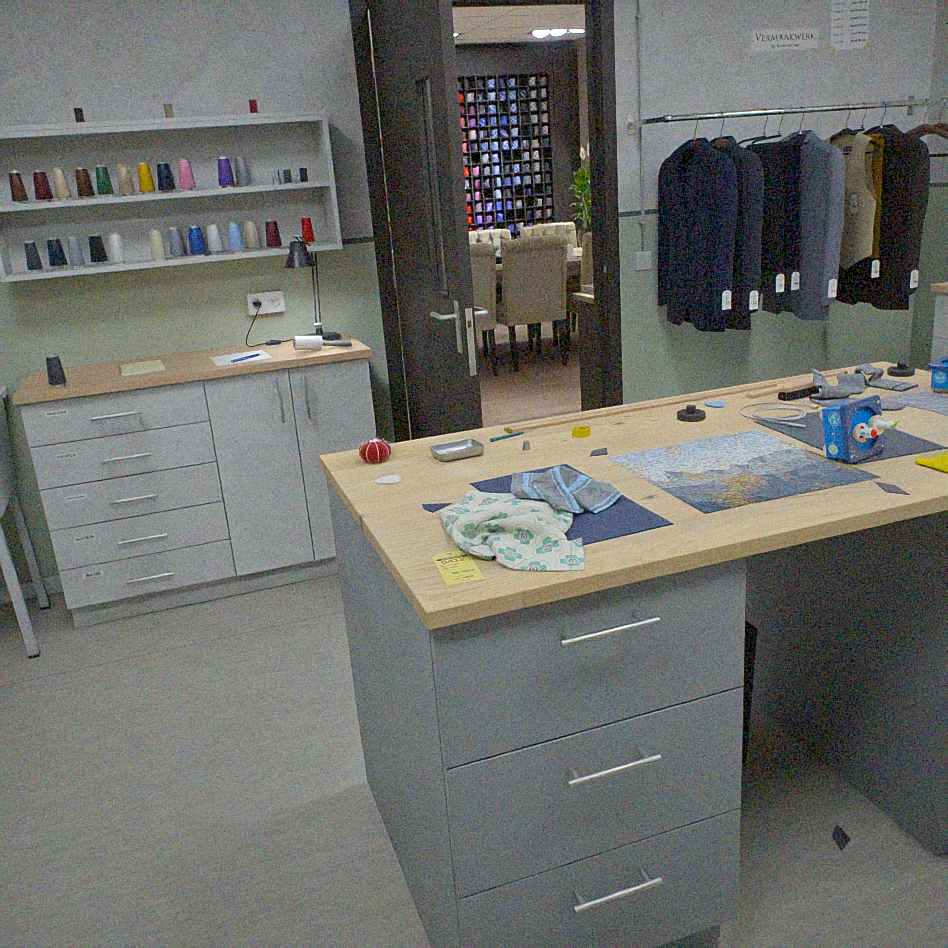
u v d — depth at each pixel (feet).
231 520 11.135
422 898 6.080
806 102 13.830
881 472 5.667
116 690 9.592
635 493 5.634
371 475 6.359
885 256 13.459
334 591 11.505
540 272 22.394
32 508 11.730
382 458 6.602
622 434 6.855
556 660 4.723
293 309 12.135
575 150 29.933
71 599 10.755
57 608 11.630
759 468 5.891
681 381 14.453
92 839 7.390
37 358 11.265
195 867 6.997
